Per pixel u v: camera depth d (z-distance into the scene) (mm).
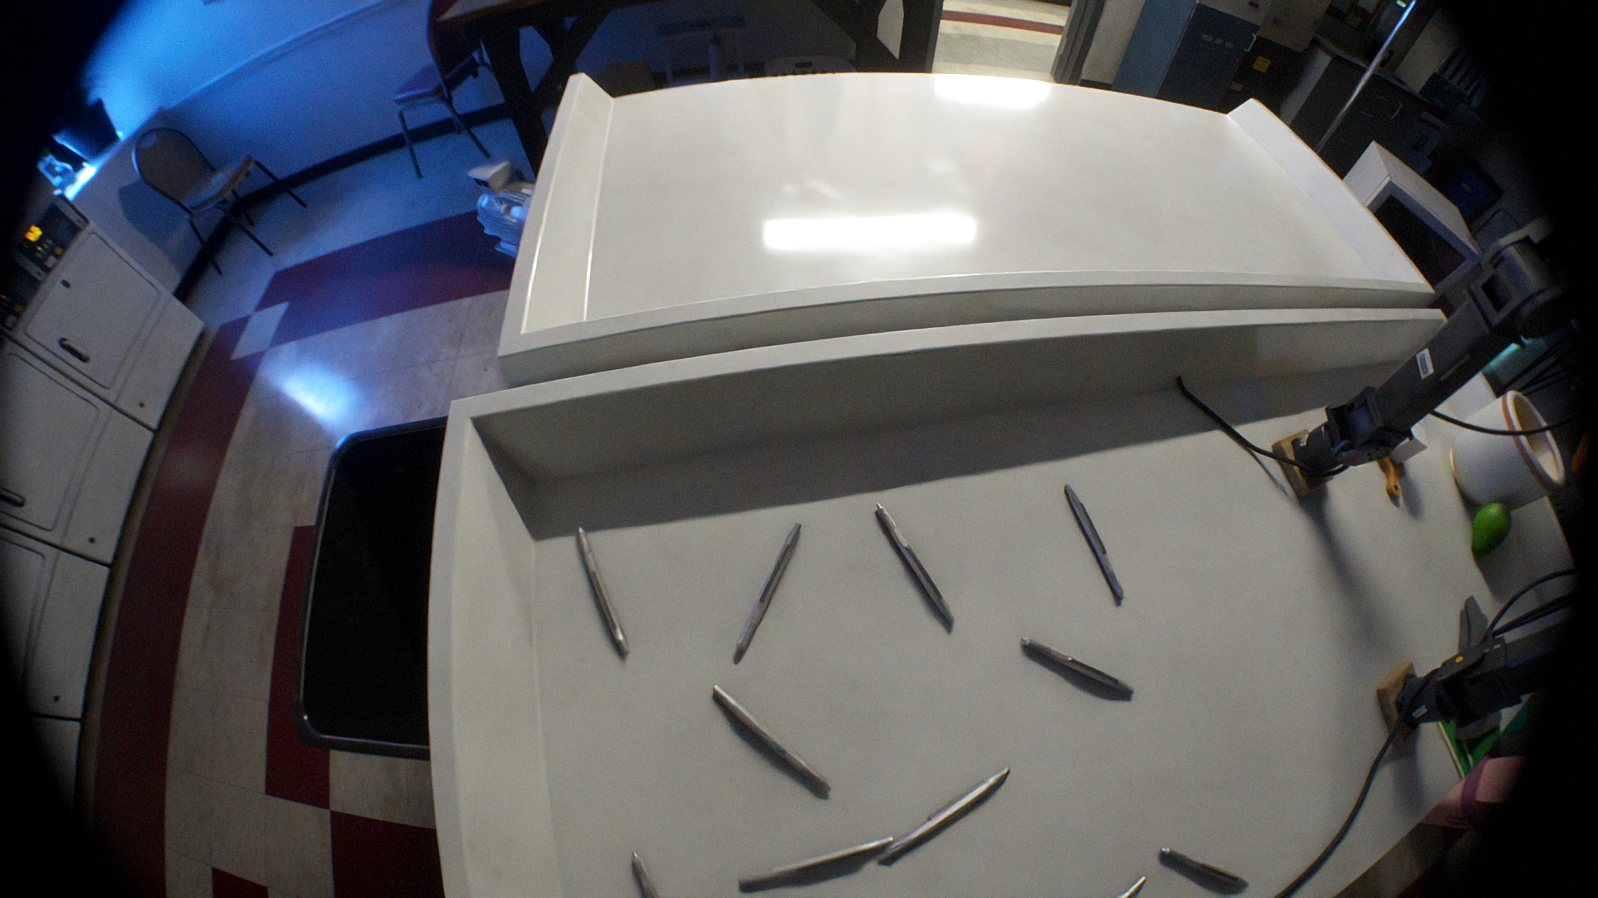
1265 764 379
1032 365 539
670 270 673
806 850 381
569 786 403
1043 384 556
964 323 588
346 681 575
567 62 1541
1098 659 448
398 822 1000
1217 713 411
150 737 980
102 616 1152
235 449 1514
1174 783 385
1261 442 554
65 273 989
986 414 569
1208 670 433
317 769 1036
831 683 449
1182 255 712
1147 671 439
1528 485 373
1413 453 492
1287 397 587
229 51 1504
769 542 509
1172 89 2141
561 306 604
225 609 1226
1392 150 2125
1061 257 692
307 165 2309
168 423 1586
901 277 664
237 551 1324
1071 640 458
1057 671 446
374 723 599
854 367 513
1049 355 534
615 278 669
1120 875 349
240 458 1495
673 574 495
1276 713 402
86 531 1114
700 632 470
